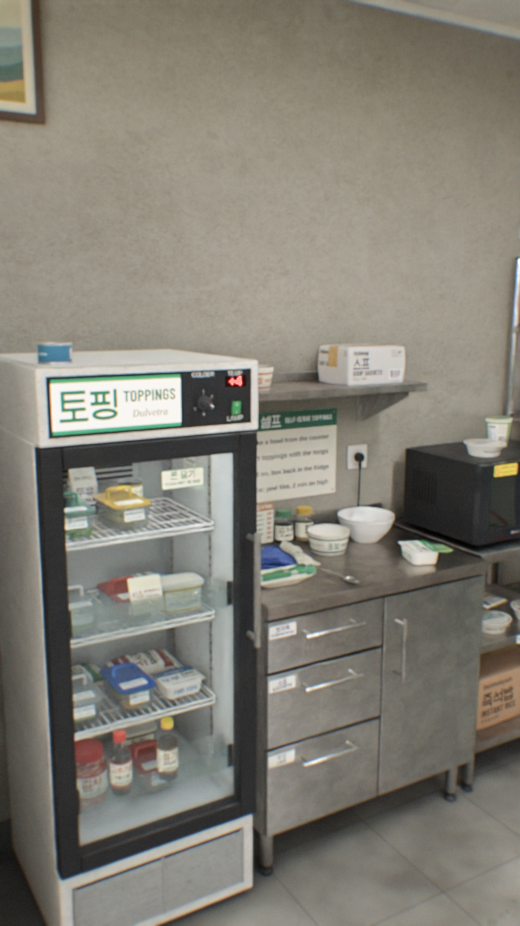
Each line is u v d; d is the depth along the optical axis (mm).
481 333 3287
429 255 3084
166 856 2243
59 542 1909
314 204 2793
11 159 2277
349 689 2494
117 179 2437
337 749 2512
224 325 2700
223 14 2514
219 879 2348
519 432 3498
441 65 2960
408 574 2551
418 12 2843
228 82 2560
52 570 1912
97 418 1898
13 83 2234
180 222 2560
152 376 1949
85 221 2410
